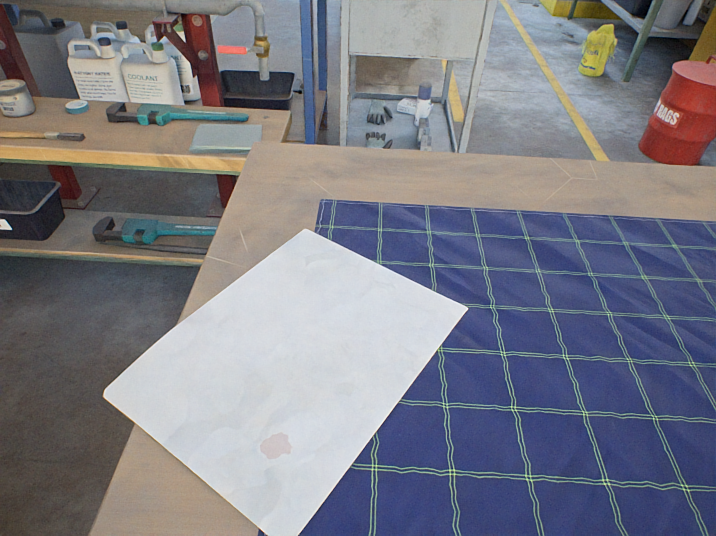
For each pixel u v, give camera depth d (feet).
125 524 1.132
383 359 1.495
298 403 1.373
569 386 1.452
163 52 6.114
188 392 1.389
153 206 6.315
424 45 5.028
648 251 1.932
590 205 2.158
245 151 3.766
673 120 7.204
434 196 2.166
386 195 2.159
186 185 6.694
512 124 8.410
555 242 1.952
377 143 6.391
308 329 1.572
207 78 5.132
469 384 1.444
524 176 2.317
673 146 7.374
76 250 4.661
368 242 1.911
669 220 2.091
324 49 7.152
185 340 1.525
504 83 9.730
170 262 4.663
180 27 6.564
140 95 6.339
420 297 1.695
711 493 1.231
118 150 3.756
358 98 7.510
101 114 4.183
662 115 7.339
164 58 6.133
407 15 4.841
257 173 2.253
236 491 1.189
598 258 1.889
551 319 1.646
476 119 8.503
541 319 1.645
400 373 1.457
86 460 3.839
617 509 1.194
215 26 11.670
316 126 6.693
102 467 3.803
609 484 1.239
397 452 1.281
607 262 1.874
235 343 1.523
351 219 2.016
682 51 11.540
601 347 1.565
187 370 1.444
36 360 4.510
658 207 2.165
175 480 1.210
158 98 6.338
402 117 7.085
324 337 1.550
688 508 1.202
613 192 2.242
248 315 1.610
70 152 3.762
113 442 3.955
